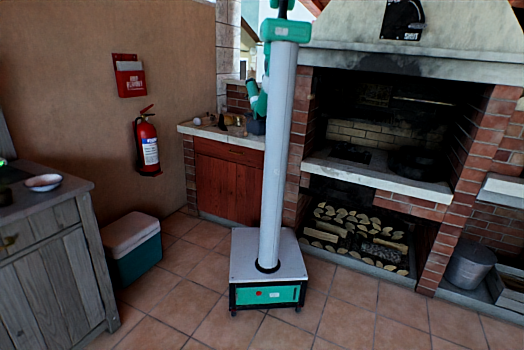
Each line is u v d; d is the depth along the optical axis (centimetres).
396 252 199.6
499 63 129.4
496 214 215.3
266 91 146.1
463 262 177.8
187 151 228.6
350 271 205.6
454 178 163.4
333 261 213.4
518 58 122.3
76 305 123.1
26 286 102.0
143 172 200.2
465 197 157.1
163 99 216.3
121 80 173.8
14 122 132.5
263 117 171.1
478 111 149.7
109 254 162.9
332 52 156.3
